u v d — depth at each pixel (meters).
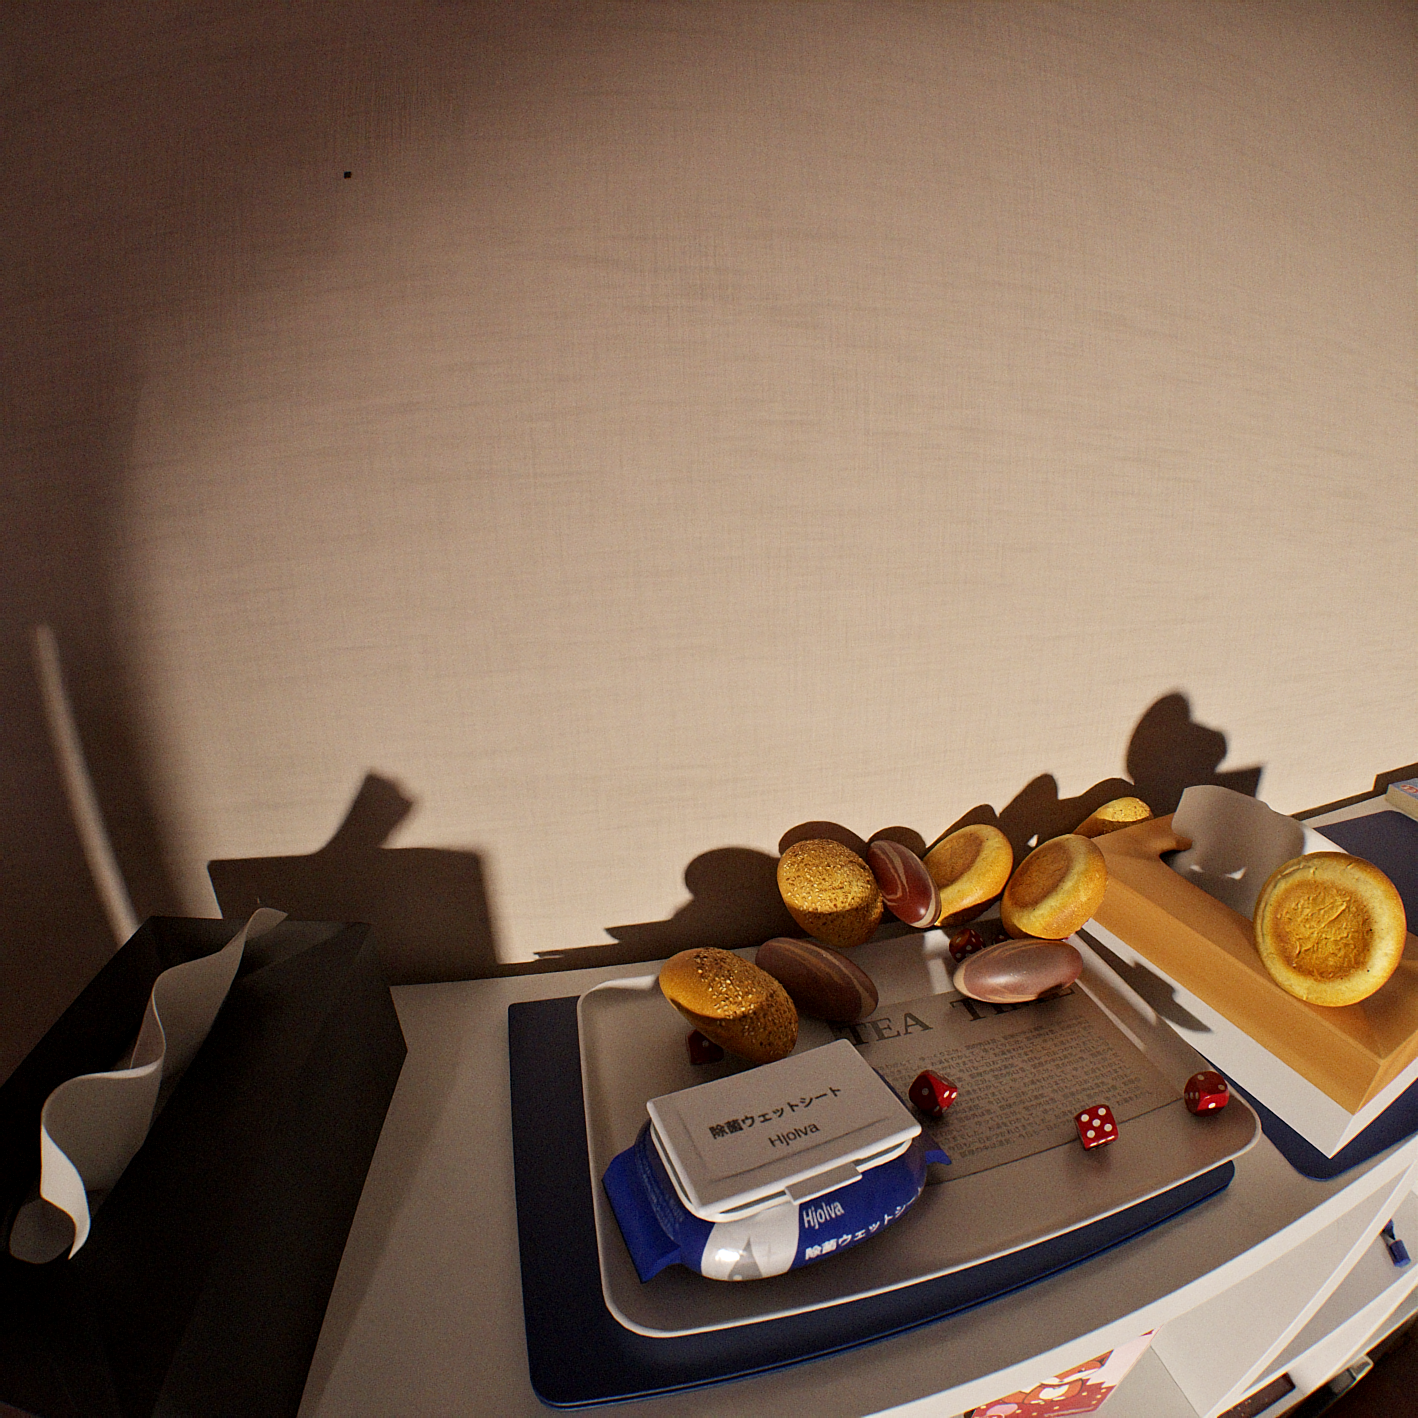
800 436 0.400
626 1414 0.196
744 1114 0.270
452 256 0.337
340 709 0.392
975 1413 0.400
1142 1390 0.407
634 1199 0.259
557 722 0.420
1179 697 0.508
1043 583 0.456
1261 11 0.359
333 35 0.284
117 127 0.271
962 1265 0.230
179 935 0.324
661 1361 0.210
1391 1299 0.483
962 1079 0.336
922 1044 0.363
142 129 0.276
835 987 0.373
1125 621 0.478
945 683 0.462
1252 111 0.384
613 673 0.418
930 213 0.374
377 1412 0.186
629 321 0.365
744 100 0.338
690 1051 0.347
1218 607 0.493
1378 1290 0.415
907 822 0.486
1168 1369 0.418
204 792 0.388
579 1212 0.276
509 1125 0.331
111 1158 0.189
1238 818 0.401
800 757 0.456
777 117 0.344
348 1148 0.281
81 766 0.367
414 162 0.317
